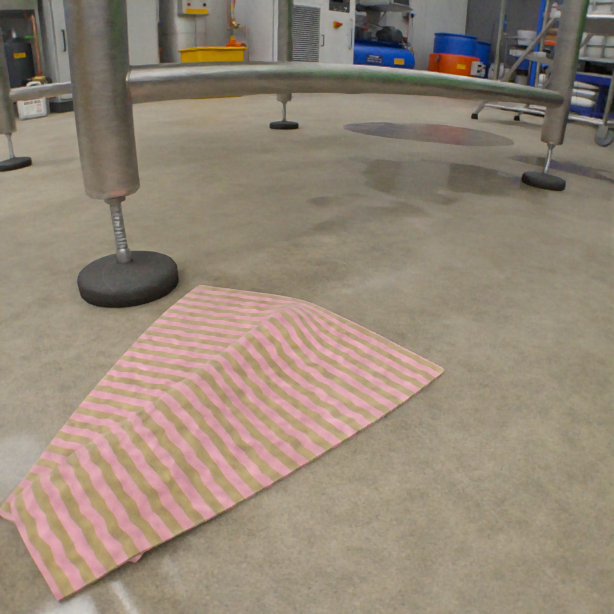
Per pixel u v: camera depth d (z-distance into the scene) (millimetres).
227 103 2707
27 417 276
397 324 391
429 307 418
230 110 2212
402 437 274
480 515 221
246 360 321
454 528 214
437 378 326
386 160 1034
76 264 493
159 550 200
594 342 369
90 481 215
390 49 4722
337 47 4038
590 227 668
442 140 1412
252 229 591
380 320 396
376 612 174
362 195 748
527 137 1769
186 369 326
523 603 172
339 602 179
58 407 287
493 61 5861
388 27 4658
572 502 223
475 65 5041
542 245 577
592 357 348
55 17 2488
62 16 2511
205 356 340
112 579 183
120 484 218
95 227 603
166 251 524
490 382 322
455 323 394
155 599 176
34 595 170
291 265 493
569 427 277
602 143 1855
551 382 320
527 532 208
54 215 659
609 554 190
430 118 2135
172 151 1120
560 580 181
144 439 246
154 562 194
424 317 402
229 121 1730
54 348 348
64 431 264
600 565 185
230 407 283
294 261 502
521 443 267
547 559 192
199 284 451
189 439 250
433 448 266
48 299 420
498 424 283
